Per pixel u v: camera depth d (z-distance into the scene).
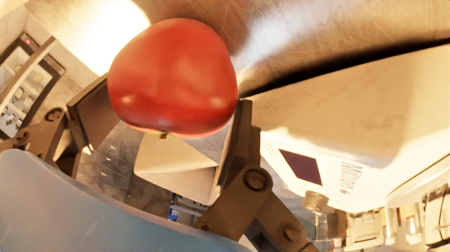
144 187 1.712
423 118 0.050
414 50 0.070
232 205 0.050
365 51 0.085
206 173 1.185
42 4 0.066
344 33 0.080
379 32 0.072
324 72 0.105
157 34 0.059
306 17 0.079
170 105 0.059
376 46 0.080
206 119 0.070
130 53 0.058
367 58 0.089
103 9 0.080
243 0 0.077
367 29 0.074
